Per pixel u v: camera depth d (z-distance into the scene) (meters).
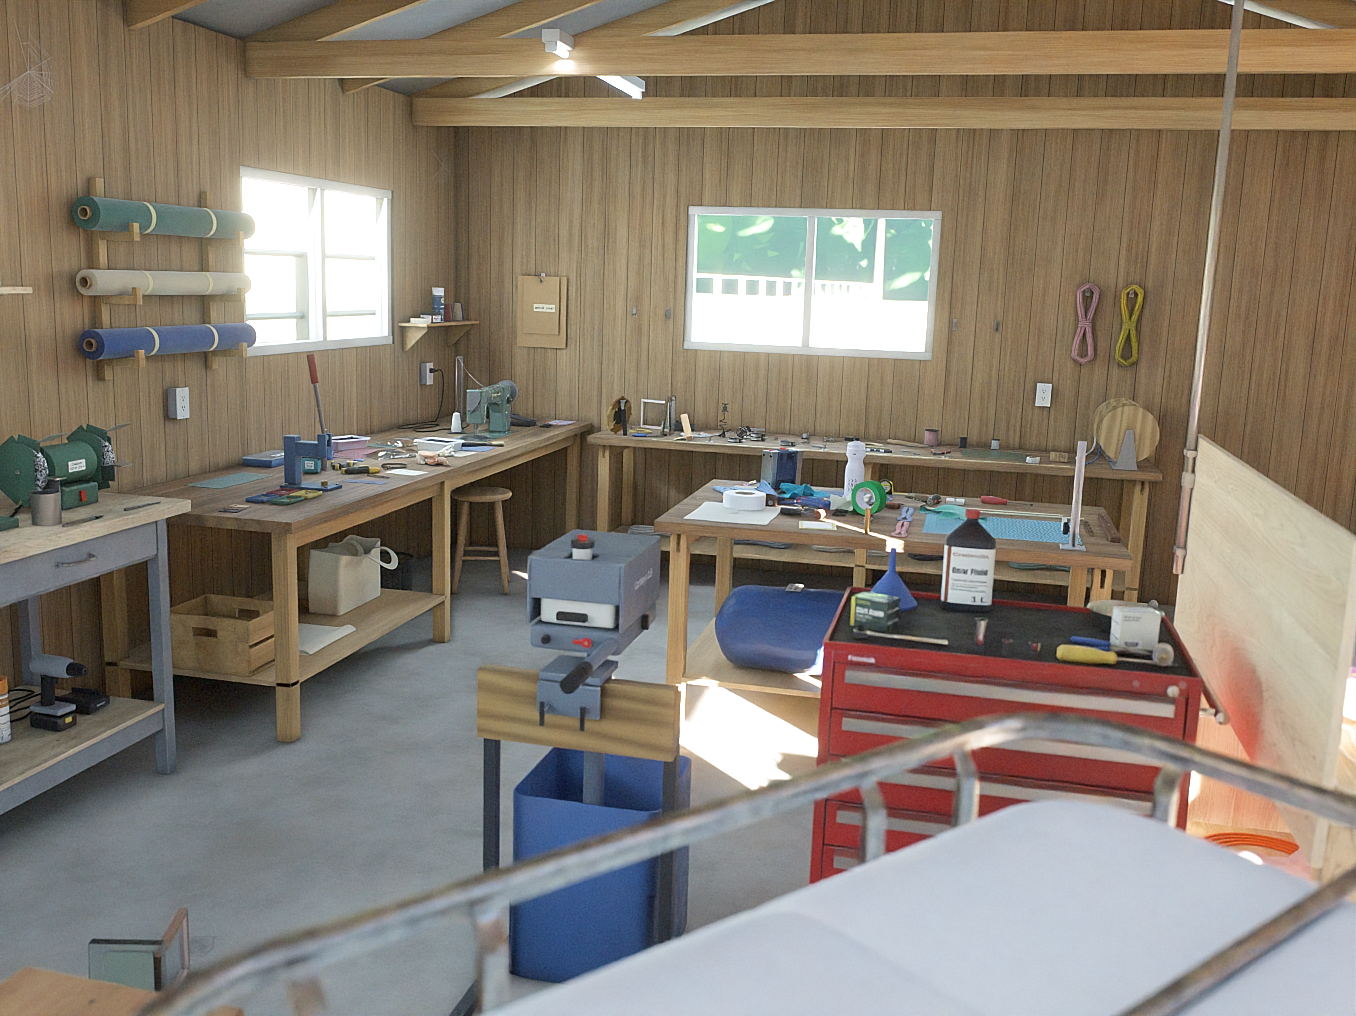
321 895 3.267
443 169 7.042
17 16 3.909
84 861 3.406
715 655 4.749
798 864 3.535
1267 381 6.346
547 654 5.418
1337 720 1.807
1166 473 6.539
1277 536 2.198
